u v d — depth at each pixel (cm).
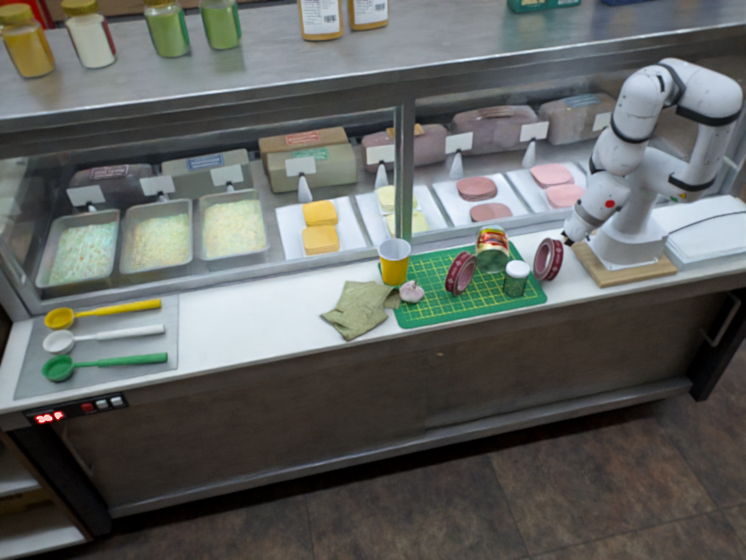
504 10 137.5
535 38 125.0
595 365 177.2
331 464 175.5
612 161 118.0
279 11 142.2
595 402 186.5
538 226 157.7
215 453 160.2
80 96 112.2
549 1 135.6
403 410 166.1
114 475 156.8
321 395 153.2
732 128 110.9
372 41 126.9
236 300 141.1
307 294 141.8
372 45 125.4
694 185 118.6
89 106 109.1
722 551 170.7
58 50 128.8
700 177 117.3
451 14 136.9
